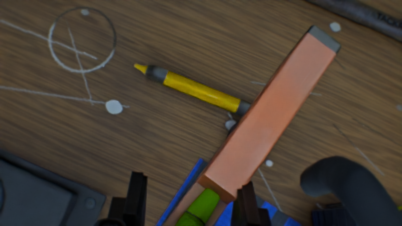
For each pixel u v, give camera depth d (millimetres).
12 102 577
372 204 68
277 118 271
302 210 598
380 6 640
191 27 609
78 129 581
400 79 631
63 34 592
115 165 581
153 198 581
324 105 616
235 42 613
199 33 610
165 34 605
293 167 603
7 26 586
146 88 595
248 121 268
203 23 612
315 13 629
